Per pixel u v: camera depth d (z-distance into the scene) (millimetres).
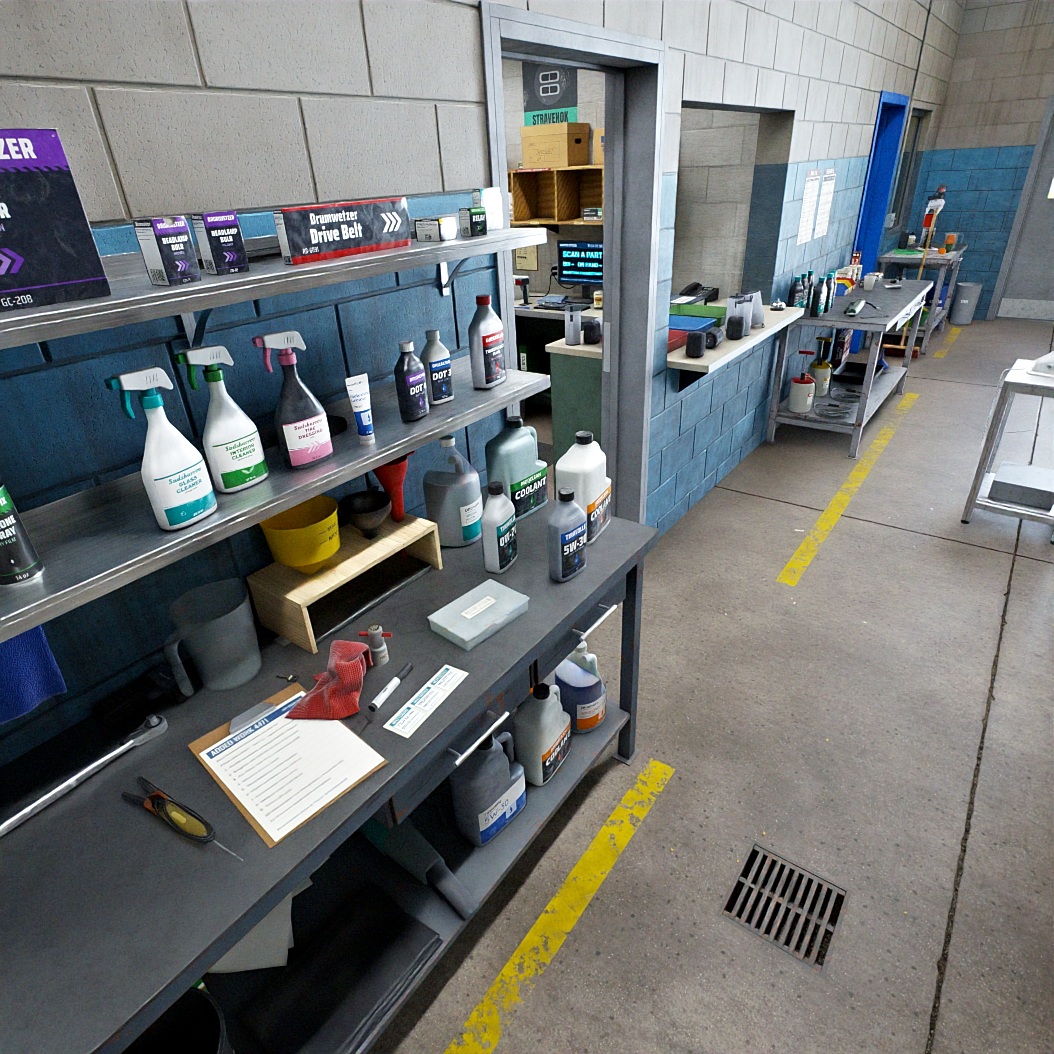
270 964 1497
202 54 1178
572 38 1946
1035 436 4547
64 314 888
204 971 913
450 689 1326
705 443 3763
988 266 7313
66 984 869
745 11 2811
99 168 1097
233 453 1226
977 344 6668
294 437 1303
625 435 3093
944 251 6231
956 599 2956
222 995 1456
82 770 1160
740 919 1765
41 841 1063
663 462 3342
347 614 1570
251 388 1418
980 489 3559
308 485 1283
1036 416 4859
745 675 2590
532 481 1936
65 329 893
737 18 2769
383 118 1512
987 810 2016
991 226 7157
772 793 2107
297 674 1392
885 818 2009
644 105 2439
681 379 3223
